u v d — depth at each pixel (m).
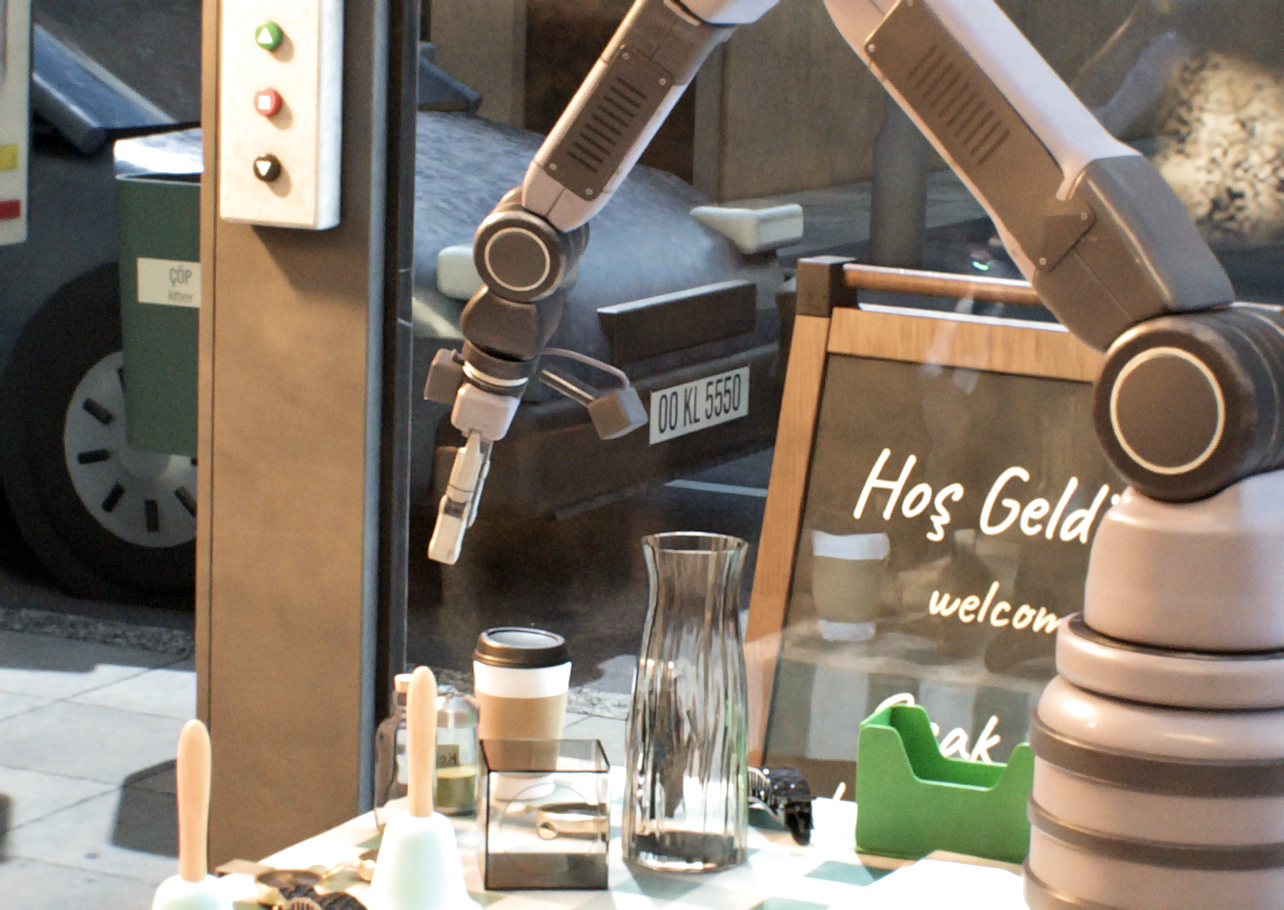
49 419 6.441
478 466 2.040
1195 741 1.680
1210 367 1.676
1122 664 1.697
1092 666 1.711
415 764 1.961
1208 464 1.683
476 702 2.208
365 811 2.641
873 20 1.794
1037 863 1.755
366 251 2.563
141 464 6.346
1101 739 1.700
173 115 6.690
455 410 2.024
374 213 2.561
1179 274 1.710
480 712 2.209
